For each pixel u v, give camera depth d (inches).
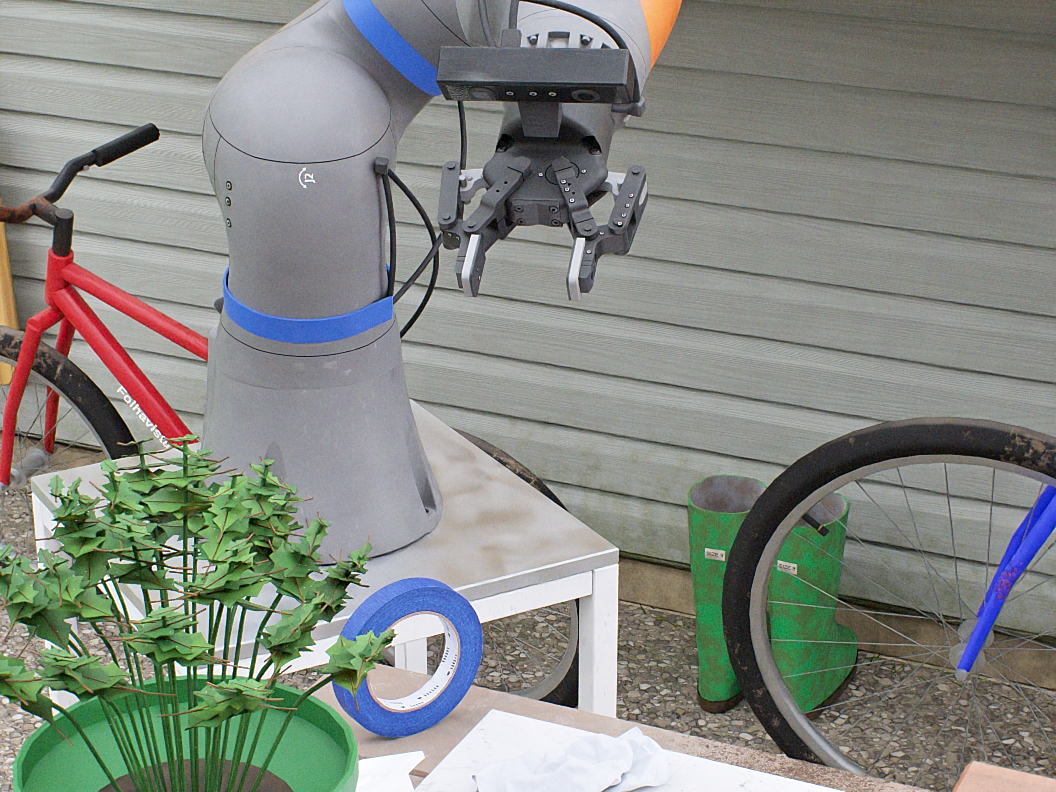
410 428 84.08
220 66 149.11
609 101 58.40
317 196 76.88
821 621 133.41
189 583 50.75
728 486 136.85
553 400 146.98
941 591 139.85
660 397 143.79
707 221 138.21
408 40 79.01
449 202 59.66
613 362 144.15
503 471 89.44
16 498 165.91
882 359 136.81
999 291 131.75
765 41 132.64
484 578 80.83
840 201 134.02
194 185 153.18
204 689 49.49
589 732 68.34
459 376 149.41
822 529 117.08
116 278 158.64
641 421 144.74
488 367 148.47
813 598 132.04
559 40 61.37
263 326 79.58
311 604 50.32
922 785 129.75
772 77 133.72
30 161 158.36
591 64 57.74
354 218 77.76
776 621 133.57
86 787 55.62
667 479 145.38
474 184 60.54
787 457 141.20
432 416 94.62
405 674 71.79
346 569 53.71
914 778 130.44
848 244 134.75
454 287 147.24
